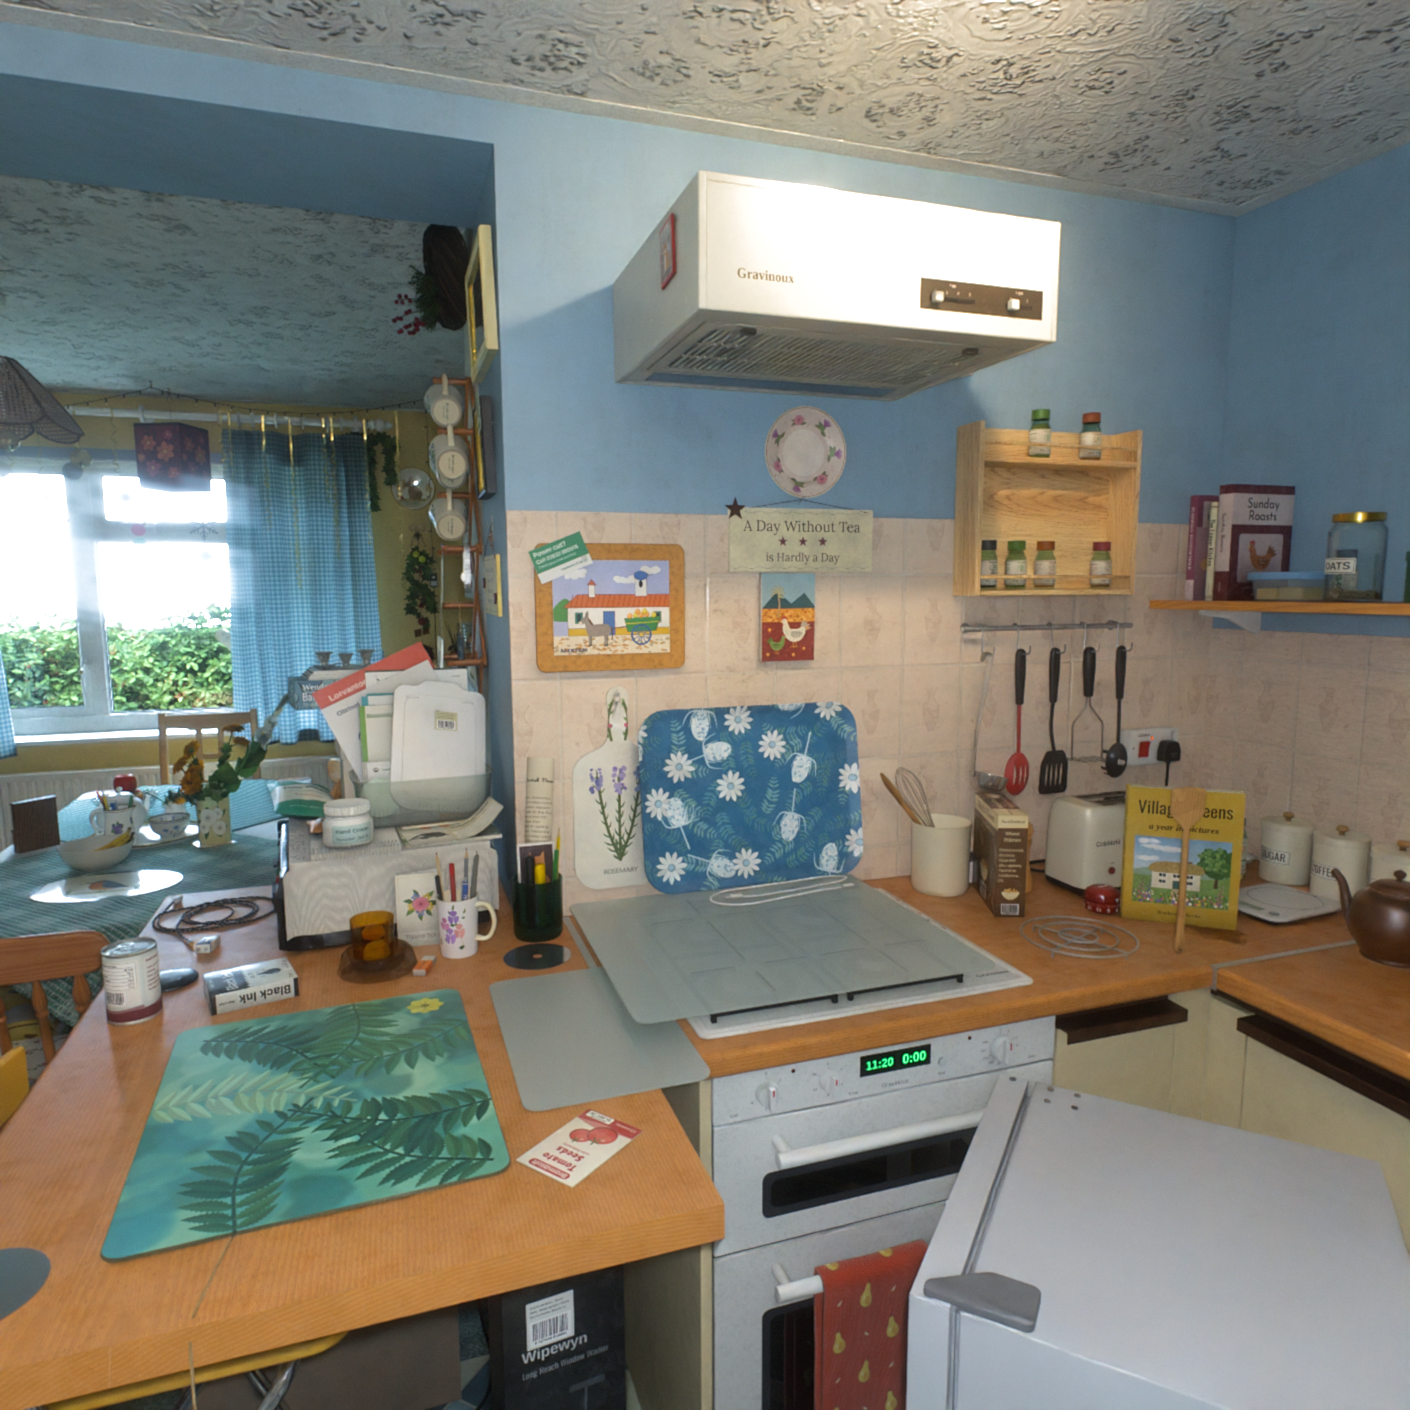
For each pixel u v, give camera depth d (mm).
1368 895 1598
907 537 1982
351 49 1477
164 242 2292
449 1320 1766
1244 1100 1564
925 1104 1450
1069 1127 1209
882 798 2039
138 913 2285
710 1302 1368
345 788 1958
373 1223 953
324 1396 1706
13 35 1401
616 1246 946
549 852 1742
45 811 2867
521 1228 944
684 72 1548
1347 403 1941
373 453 4353
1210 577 2049
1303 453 2039
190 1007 1449
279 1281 874
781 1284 1360
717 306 1290
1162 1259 971
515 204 1658
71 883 2512
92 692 4332
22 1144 1093
